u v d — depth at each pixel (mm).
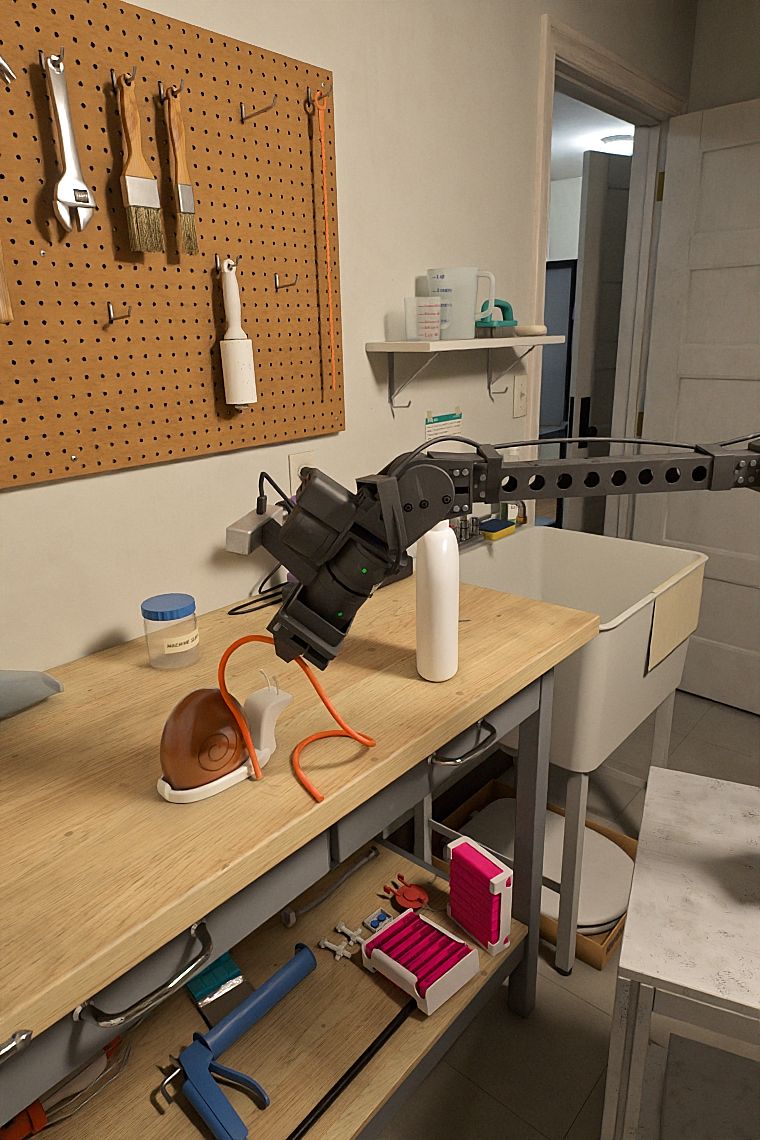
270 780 837
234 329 1204
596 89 2123
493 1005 1576
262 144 1227
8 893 677
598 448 3294
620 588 1895
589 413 3207
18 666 1101
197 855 720
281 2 1230
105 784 837
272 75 1217
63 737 938
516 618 1282
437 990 1264
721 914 882
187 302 1176
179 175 1085
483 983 1350
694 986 787
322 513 679
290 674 1094
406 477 662
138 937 637
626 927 866
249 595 1423
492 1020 1542
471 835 2011
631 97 2208
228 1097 1151
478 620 1278
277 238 1287
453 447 1844
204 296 1198
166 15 1086
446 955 1325
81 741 927
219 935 793
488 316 1655
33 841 746
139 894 672
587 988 1610
